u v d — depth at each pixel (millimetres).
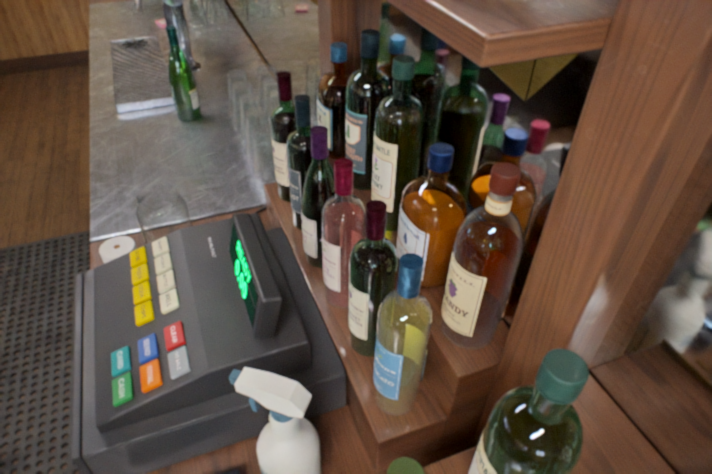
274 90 1927
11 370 2050
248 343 811
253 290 770
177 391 773
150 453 803
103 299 938
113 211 1361
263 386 648
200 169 1518
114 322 891
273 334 789
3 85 4046
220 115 1773
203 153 1585
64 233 2705
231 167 1528
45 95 3922
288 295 891
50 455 1790
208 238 1001
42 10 4021
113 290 947
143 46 2171
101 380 811
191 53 2034
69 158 3256
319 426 906
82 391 838
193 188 1445
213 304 872
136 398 771
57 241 2649
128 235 1289
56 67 4296
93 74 2016
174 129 1696
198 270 934
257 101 1857
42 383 2008
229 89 1929
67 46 4235
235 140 1647
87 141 3416
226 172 1507
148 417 787
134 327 871
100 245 1259
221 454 865
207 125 1719
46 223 2766
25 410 1919
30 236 2684
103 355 846
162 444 800
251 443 880
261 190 1441
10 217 2801
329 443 882
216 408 808
